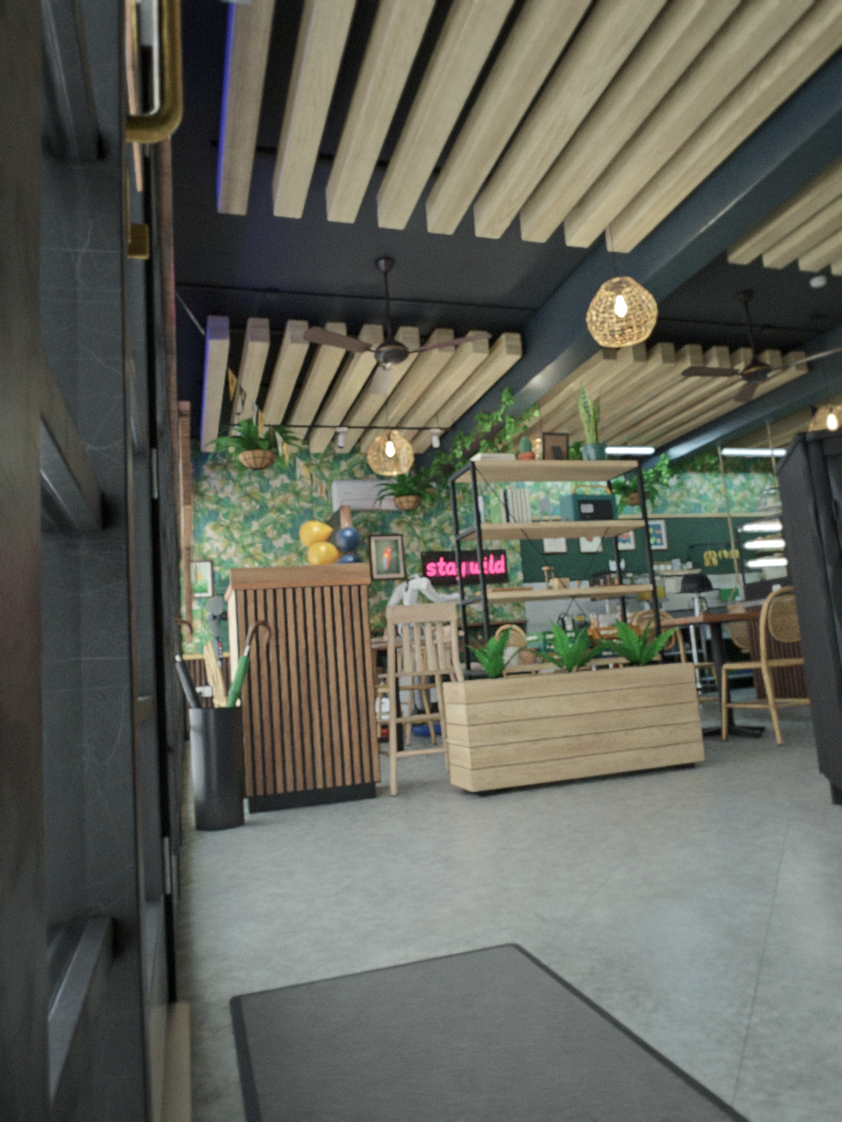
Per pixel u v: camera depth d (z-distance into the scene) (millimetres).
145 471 1421
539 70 3102
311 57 2948
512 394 6494
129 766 548
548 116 3432
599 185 4093
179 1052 1188
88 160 609
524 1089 1008
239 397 6484
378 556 8885
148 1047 555
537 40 2946
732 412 8011
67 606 553
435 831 2687
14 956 160
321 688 3466
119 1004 522
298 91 3122
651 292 4769
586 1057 1077
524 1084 1020
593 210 4161
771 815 2507
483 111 3426
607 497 4194
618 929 1588
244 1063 1139
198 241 4702
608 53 3039
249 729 3348
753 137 3698
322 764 3424
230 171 3581
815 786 2928
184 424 4003
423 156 3585
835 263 5035
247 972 1509
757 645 6062
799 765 3442
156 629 1467
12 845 163
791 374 6939
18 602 179
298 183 3713
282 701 3417
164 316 2856
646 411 7710
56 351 578
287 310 5689
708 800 2838
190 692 3124
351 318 5901
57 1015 367
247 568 3456
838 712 2236
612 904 1751
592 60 3070
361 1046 1162
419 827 2775
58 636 548
